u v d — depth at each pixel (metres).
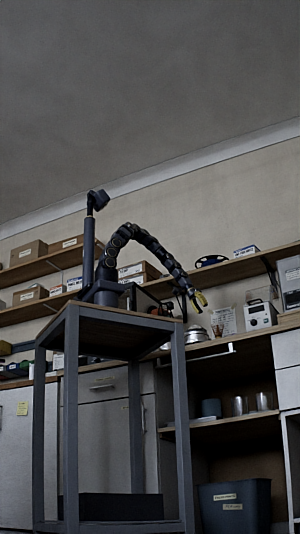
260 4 2.381
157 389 2.292
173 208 3.421
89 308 1.844
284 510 2.282
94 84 2.865
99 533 1.486
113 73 2.798
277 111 3.094
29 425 2.569
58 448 2.448
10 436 2.598
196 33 2.561
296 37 2.568
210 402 2.588
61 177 3.614
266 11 2.420
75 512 1.483
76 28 2.499
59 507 1.767
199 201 3.343
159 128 3.218
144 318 1.937
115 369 2.409
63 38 2.552
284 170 3.127
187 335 2.334
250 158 3.288
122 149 3.383
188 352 2.265
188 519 1.646
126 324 1.900
